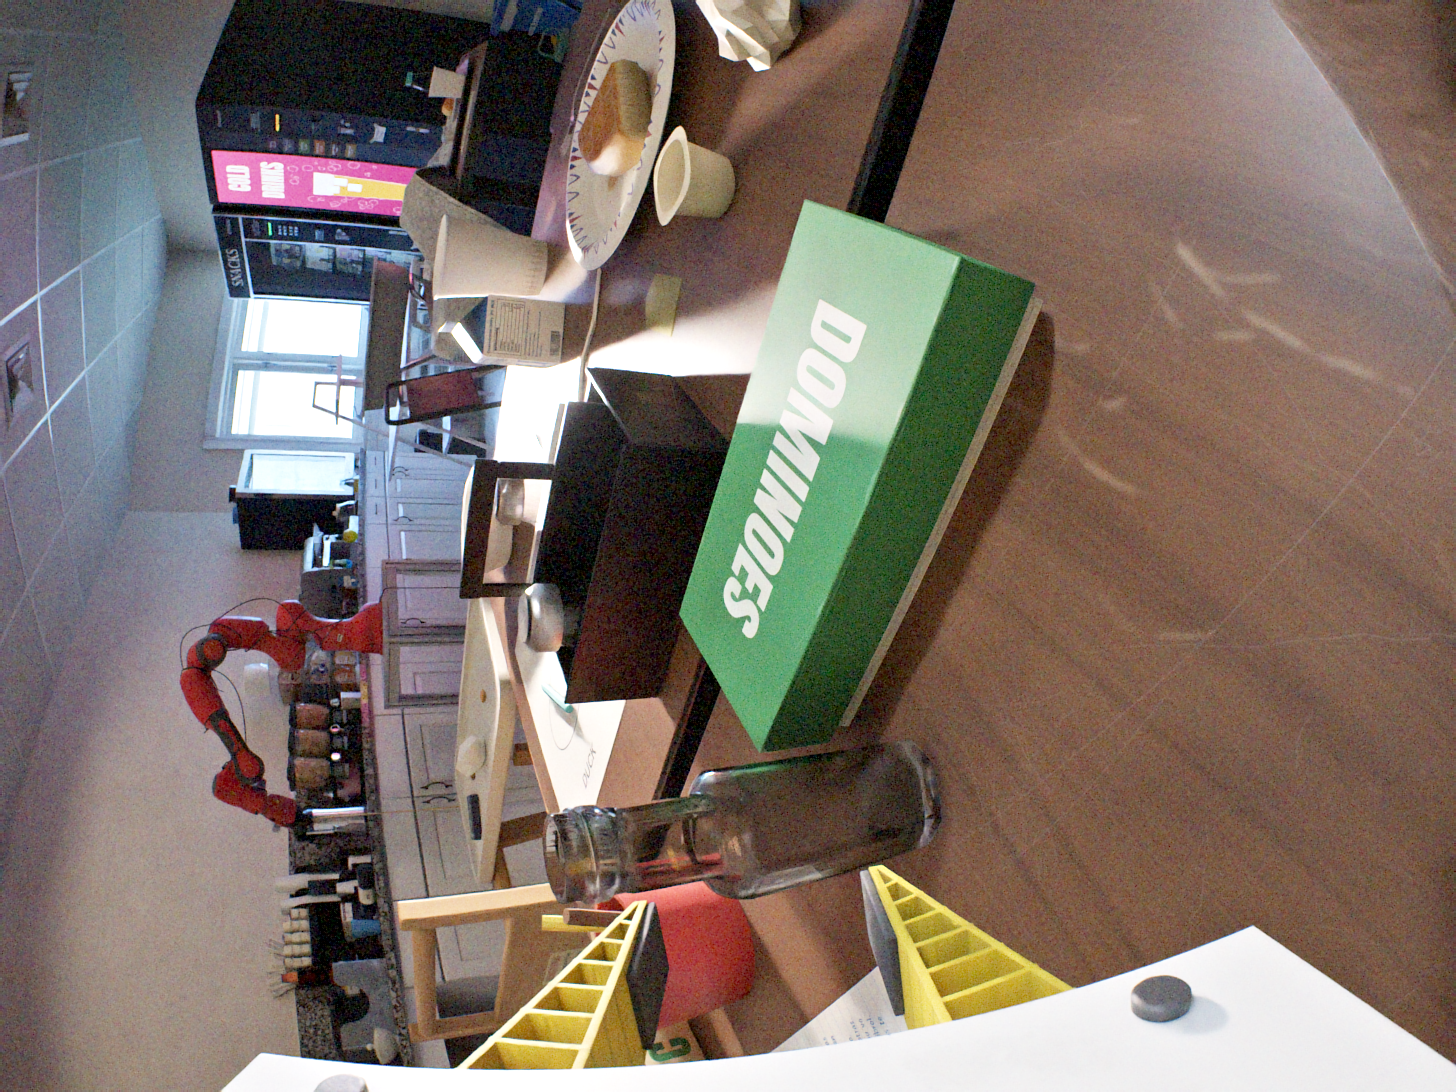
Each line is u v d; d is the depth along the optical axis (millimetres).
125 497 4062
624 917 142
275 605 3878
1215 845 144
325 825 2586
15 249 2103
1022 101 194
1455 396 96
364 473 4236
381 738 2589
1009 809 204
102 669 3032
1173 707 158
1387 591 111
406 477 4289
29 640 2546
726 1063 61
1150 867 159
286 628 2295
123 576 3628
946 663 232
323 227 3385
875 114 259
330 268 4031
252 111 2490
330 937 2375
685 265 415
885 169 270
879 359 201
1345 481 120
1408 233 100
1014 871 200
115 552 3767
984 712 216
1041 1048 53
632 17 472
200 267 4628
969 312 182
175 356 4451
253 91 2467
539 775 712
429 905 647
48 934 1874
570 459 382
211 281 4657
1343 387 119
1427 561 103
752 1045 333
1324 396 124
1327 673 123
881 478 204
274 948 2202
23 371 2356
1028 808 198
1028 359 201
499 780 949
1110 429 177
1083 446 185
